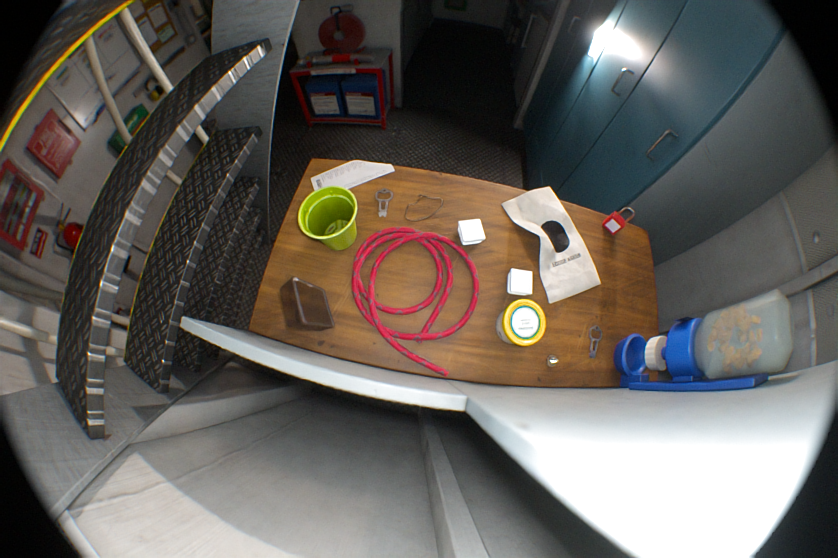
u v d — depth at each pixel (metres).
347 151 1.567
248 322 1.184
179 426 0.287
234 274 0.813
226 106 0.410
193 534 0.094
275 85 0.371
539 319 0.350
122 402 0.170
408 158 1.553
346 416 0.843
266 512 0.209
